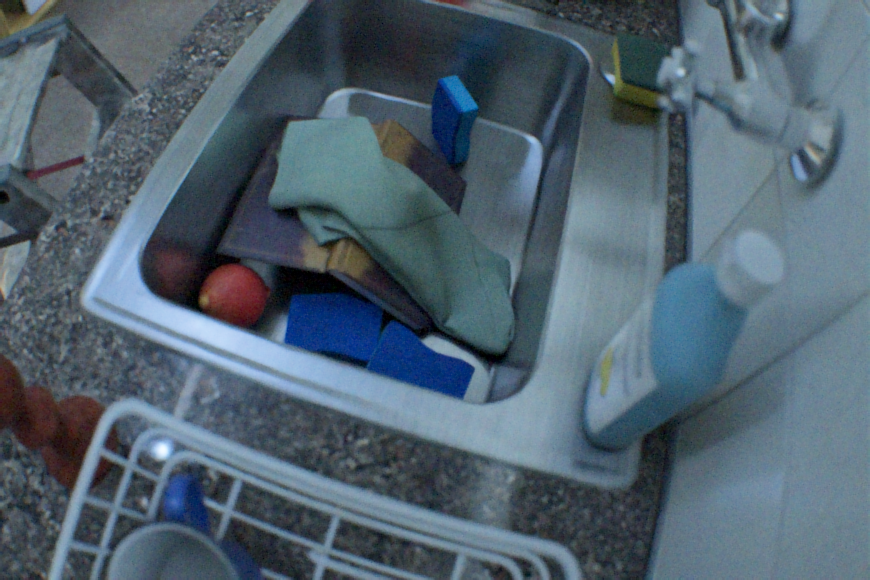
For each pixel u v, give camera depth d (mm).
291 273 635
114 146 490
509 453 393
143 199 460
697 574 302
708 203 486
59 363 384
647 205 513
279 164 593
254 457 262
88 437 346
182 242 508
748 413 317
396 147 623
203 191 522
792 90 341
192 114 511
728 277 238
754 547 253
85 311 405
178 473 362
